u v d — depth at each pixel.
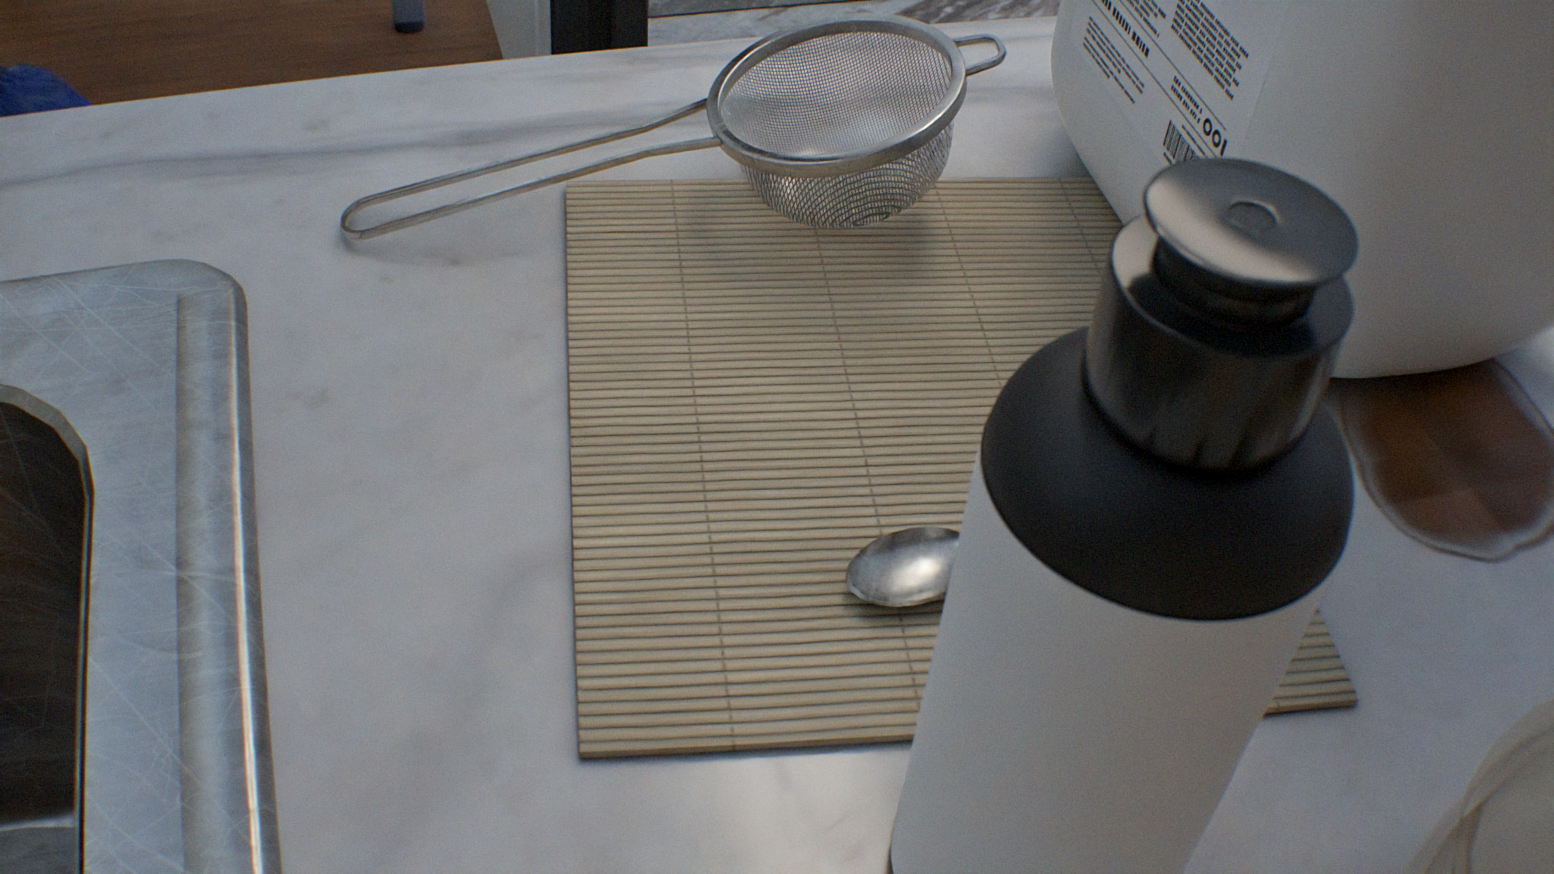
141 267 0.404
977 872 0.256
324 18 2.281
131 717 0.301
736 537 0.350
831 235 0.437
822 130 0.483
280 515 0.348
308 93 0.480
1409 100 0.326
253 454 0.361
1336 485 0.205
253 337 0.392
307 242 0.423
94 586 0.325
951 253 0.435
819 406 0.384
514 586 0.338
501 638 0.327
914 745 0.270
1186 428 0.193
